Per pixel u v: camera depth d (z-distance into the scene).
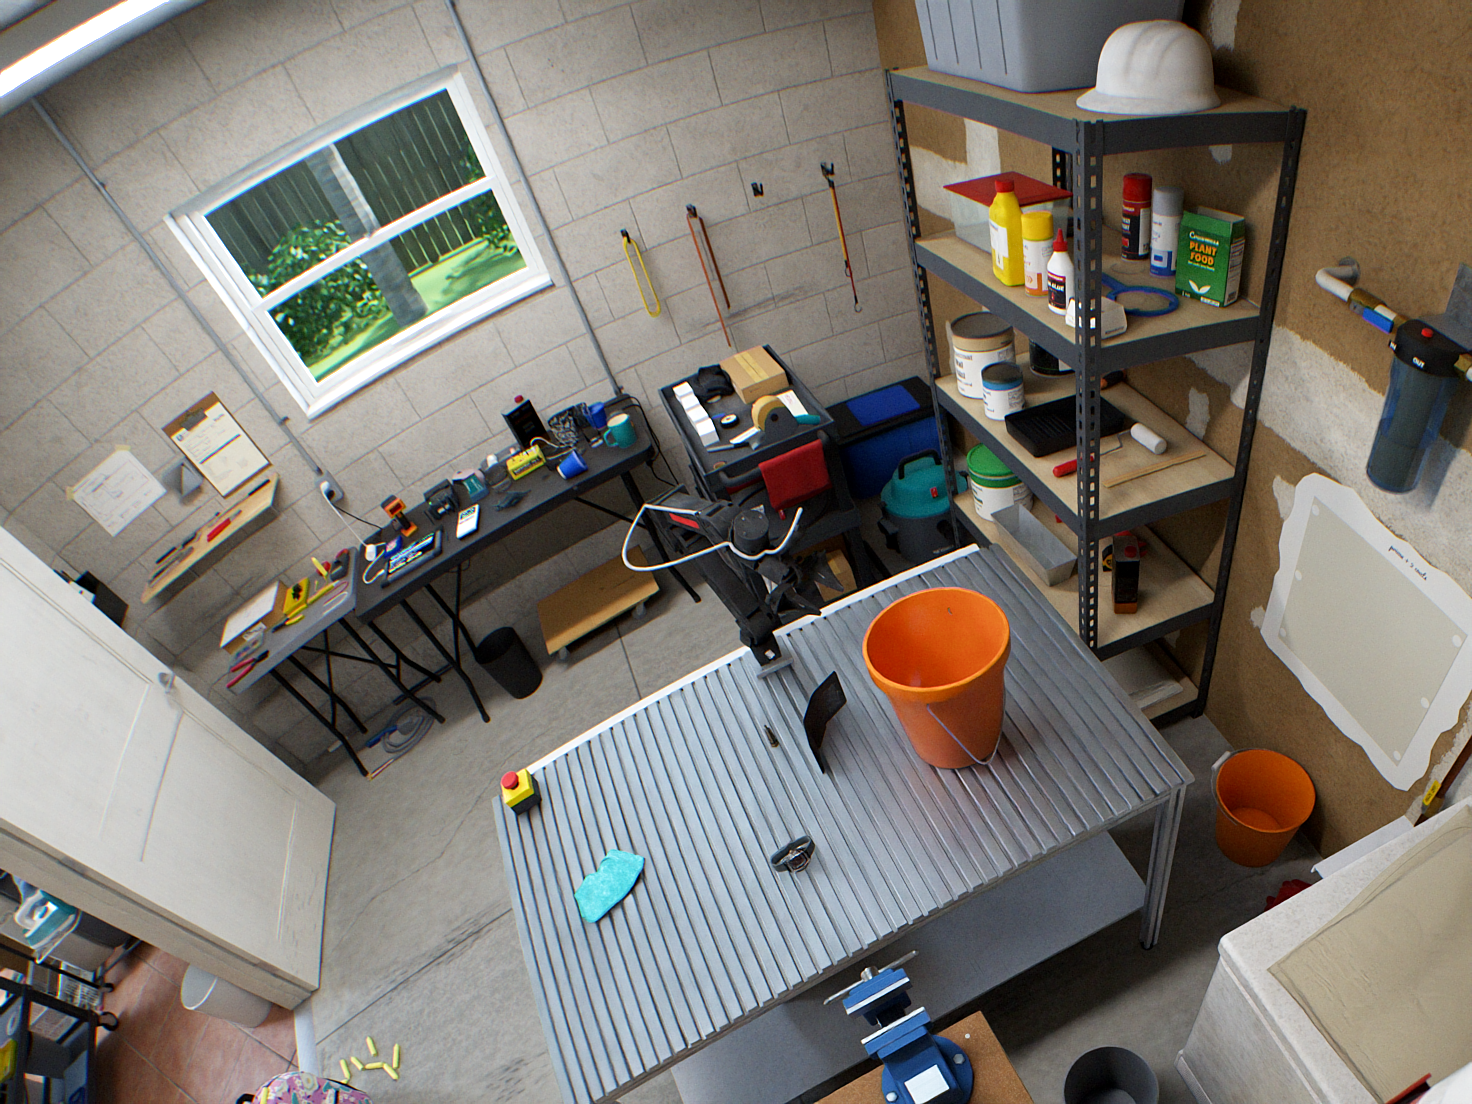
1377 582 1.557
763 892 1.445
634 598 2.699
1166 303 1.318
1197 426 1.757
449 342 1.795
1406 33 0.685
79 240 0.822
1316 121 0.915
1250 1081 1.625
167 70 0.689
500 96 1.248
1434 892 1.387
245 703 2.253
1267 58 0.880
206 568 1.771
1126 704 1.583
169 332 1.159
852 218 2.198
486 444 2.182
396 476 2.047
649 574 2.747
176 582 1.718
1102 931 2.323
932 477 2.478
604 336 2.117
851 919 1.431
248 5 0.695
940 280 2.368
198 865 1.767
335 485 1.888
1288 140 0.955
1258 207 1.149
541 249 1.724
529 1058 2.192
